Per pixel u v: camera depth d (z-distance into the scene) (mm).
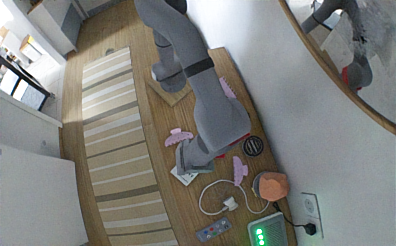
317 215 344
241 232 506
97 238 1151
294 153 457
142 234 1179
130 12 2020
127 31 1884
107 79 1661
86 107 1572
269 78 490
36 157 883
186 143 449
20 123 890
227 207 520
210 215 535
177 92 669
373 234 127
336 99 246
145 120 1502
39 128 1145
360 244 156
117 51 1778
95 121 1518
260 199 542
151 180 1333
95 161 1394
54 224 814
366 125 180
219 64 718
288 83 399
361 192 192
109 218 1223
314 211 360
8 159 581
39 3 915
